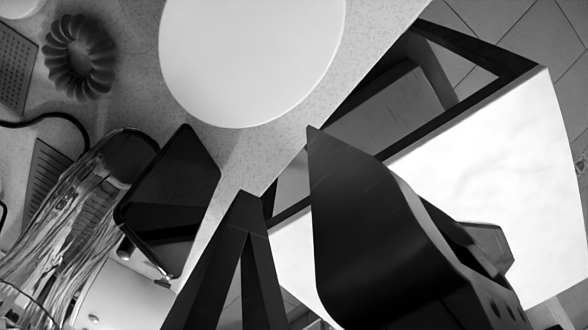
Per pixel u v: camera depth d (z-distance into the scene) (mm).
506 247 442
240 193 127
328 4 183
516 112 338
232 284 1673
